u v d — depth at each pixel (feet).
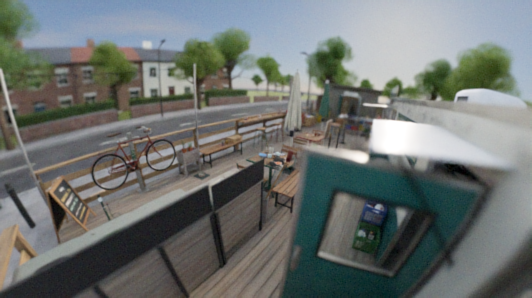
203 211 4.727
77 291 1.797
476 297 0.984
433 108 4.337
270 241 7.706
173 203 3.786
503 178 1.219
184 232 4.197
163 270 3.741
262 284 5.592
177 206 3.903
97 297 2.145
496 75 17.320
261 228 8.314
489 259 1.064
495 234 1.115
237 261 6.511
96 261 2.210
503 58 14.913
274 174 14.159
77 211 5.756
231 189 5.598
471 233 1.557
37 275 1.247
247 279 5.750
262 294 5.198
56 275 1.515
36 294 1.173
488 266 1.036
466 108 2.348
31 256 2.391
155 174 11.547
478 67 17.918
